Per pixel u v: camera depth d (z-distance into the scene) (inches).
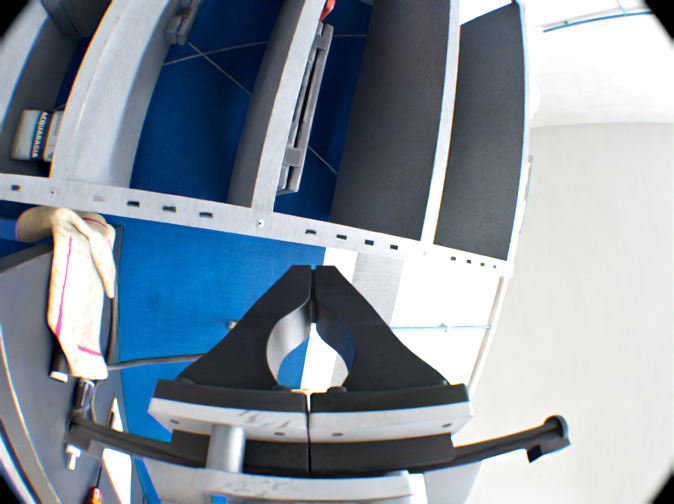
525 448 2.84
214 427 2.50
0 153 12.44
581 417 75.72
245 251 32.86
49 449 7.96
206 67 27.05
